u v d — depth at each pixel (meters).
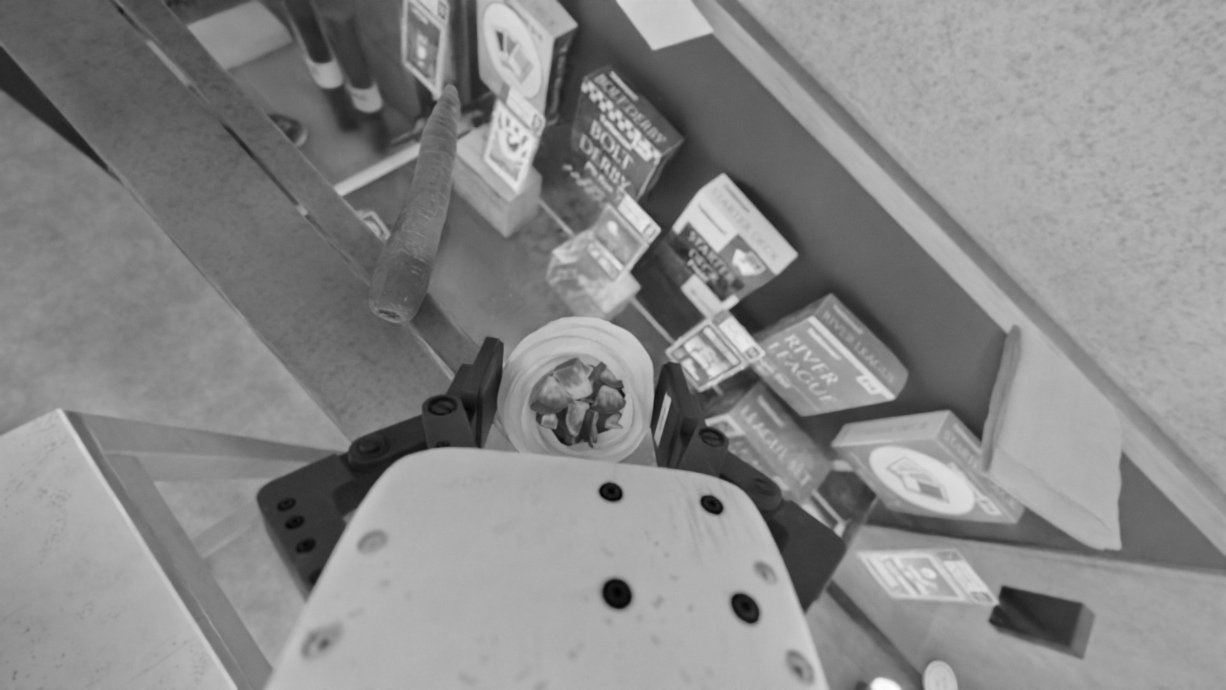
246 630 0.346
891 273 0.469
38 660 0.279
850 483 0.778
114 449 0.341
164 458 0.397
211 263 0.232
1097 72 0.294
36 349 0.940
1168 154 0.295
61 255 1.002
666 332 0.902
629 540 0.093
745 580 0.091
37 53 0.241
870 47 0.373
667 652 0.074
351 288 0.248
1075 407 0.343
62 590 0.291
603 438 0.169
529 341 0.171
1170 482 0.399
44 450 0.309
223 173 0.248
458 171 0.806
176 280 1.048
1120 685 0.651
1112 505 0.329
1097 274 0.362
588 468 0.113
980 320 0.434
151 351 0.993
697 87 0.491
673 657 0.073
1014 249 0.392
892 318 0.503
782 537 0.127
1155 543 0.453
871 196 0.432
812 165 0.454
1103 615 0.588
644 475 0.114
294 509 0.104
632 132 0.498
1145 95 0.286
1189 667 0.544
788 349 0.544
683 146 0.559
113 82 0.260
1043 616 0.523
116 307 1.000
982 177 0.375
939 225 0.401
